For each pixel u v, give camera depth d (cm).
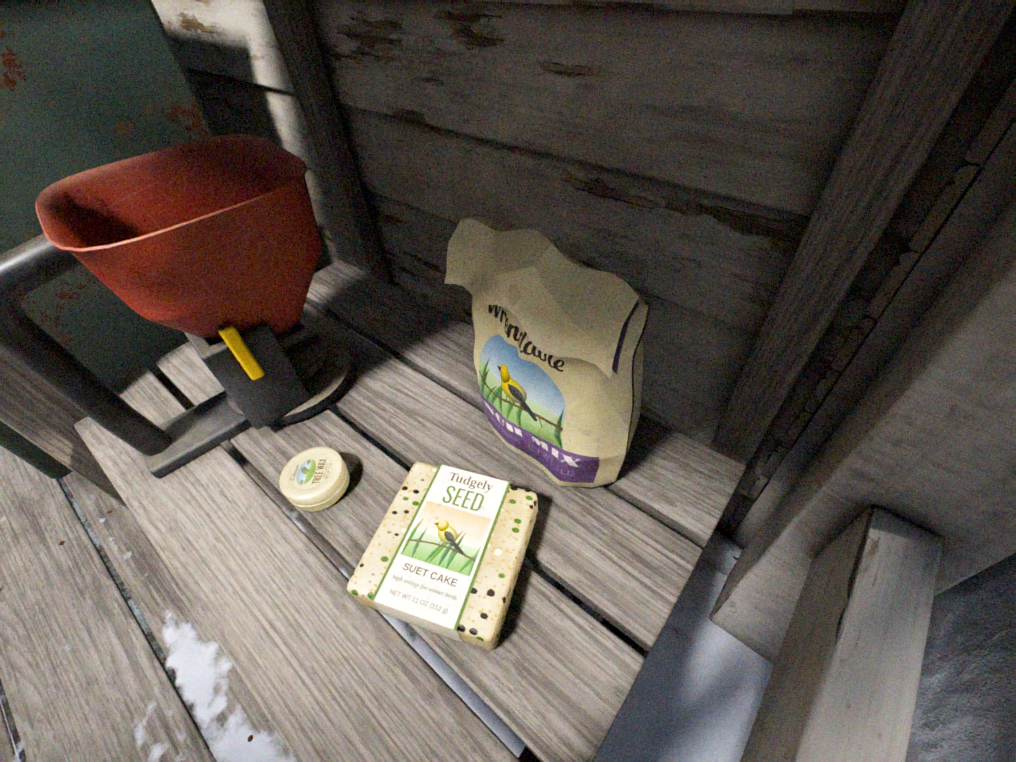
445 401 47.1
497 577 31.2
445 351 52.5
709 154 31.8
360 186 61.8
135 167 38.0
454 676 48.2
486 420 45.0
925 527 26.4
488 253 30.4
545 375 32.0
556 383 31.6
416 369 52.7
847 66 25.2
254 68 62.0
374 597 30.7
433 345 53.4
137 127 53.2
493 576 31.3
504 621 32.2
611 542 35.7
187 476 42.2
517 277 27.8
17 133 46.2
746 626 46.1
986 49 19.3
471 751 27.3
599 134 36.1
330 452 40.1
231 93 71.6
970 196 24.4
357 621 32.7
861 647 22.3
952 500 24.4
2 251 48.9
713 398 44.6
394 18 43.0
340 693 29.7
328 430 45.2
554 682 29.5
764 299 35.6
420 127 49.8
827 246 27.5
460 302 65.2
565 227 44.1
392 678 30.1
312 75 51.2
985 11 18.7
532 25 35.1
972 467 22.7
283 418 44.8
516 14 35.5
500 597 30.4
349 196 61.1
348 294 61.7
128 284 29.8
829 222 26.7
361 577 31.7
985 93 22.5
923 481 24.8
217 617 33.4
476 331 37.6
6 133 45.7
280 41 49.7
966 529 24.8
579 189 41.0
